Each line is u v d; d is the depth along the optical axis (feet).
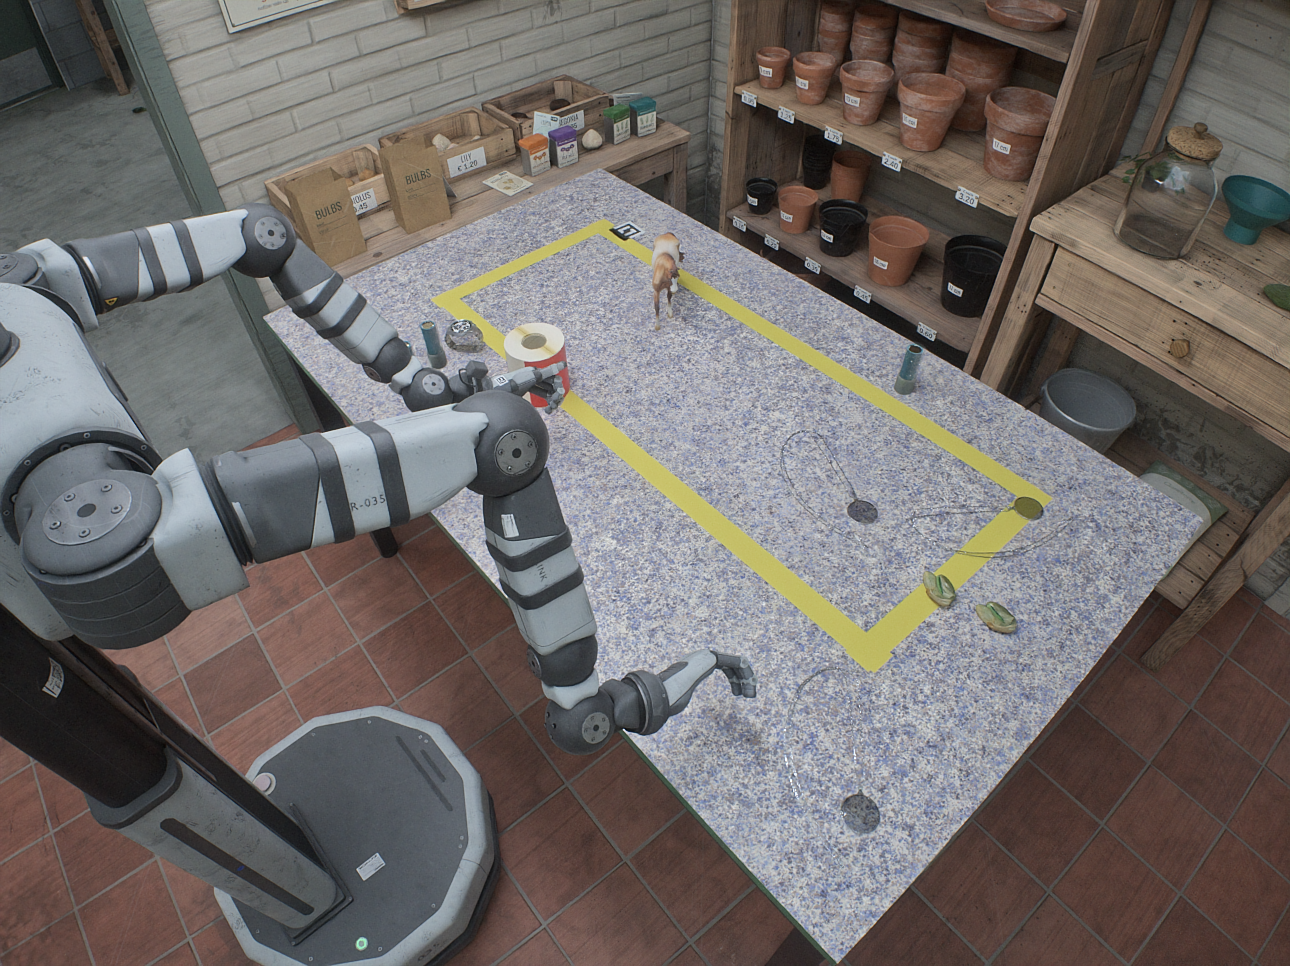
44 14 14.226
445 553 6.876
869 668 3.184
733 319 4.751
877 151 5.719
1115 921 4.681
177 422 8.139
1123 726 5.570
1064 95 4.385
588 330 4.728
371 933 4.150
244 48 5.454
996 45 5.613
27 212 11.686
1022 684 3.104
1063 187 5.134
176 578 1.666
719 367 4.460
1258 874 4.764
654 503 3.807
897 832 2.746
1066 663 3.155
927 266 6.734
